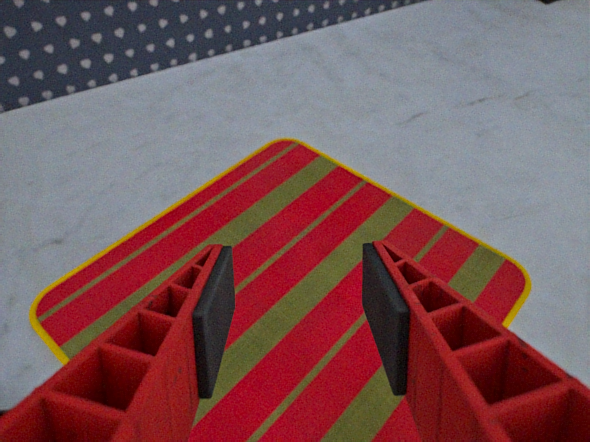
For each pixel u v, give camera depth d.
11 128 0.489
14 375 0.305
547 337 0.329
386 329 0.073
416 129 0.497
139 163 0.453
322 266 0.366
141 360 0.054
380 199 0.418
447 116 0.514
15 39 0.469
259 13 0.592
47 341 0.319
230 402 0.292
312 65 0.587
